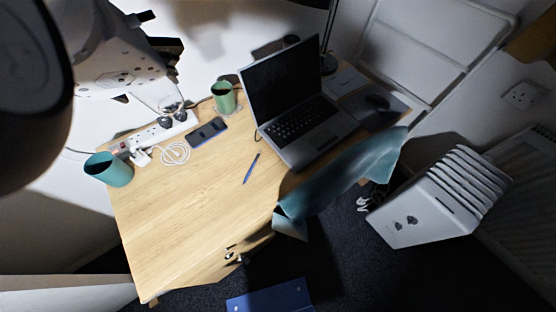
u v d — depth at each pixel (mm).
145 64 224
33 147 72
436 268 1179
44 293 591
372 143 619
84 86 214
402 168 1465
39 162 77
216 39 715
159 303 1094
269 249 1230
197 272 681
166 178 662
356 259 1203
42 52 79
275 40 867
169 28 609
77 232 981
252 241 866
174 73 309
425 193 766
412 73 1085
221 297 1108
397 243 1087
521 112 815
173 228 583
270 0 730
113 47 182
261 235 890
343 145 728
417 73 1064
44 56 79
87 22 145
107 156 620
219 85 761
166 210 609
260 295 1102
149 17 194
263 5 728
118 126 730
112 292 867
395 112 802
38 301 602
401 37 974
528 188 846
